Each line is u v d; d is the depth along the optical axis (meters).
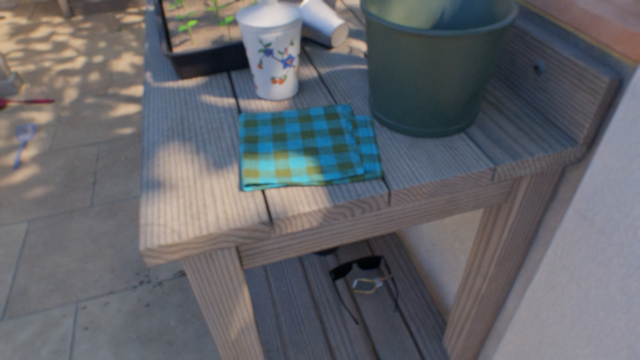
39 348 1.248
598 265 0.524
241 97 0.613
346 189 0.466
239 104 0.602
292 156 0.503
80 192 1.748
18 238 1.569
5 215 1.659
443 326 0.993
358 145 0.520
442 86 0.475
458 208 0.586
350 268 1.094
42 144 2.002
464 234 0.899
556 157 0.514
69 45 2.821
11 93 2.348
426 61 0.455
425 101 0.492
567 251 0.572
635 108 0.432
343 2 0.887
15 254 1.513
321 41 0.715
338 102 0.599
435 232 1.035
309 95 0.613
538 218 0.631
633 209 0.460
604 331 0.537
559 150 0.509
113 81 2.437
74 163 1.890
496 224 0.650
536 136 0.529
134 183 1.781
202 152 0.520
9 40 2.913
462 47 0.441
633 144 0.443
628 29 0.431
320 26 0.698
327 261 1.139
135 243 1.541
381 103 0.532
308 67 0.676
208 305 0.530
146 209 0.450
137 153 1.932
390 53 0.471
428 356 0.941
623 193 0.468
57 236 1.573
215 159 0.509
